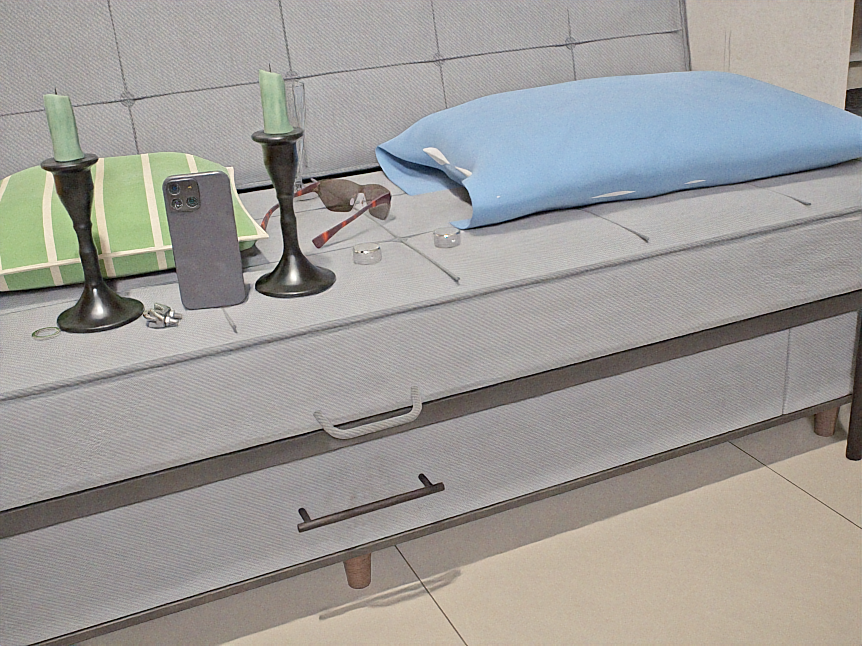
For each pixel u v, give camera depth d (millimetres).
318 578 1365
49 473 1006
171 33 1529
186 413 1045
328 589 1341
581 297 1207
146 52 1518
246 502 1171
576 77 1817
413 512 1277
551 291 1186
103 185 1216
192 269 1078
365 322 1100
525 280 1166
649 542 1394
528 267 1190
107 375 995
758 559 1343
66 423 995
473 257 1211
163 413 1035
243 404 1069
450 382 1170
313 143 1641
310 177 1661
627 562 1355
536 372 1225
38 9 1453
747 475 1538
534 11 1761
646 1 1849
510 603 1291
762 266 1313
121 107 1521
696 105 1369
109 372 996
